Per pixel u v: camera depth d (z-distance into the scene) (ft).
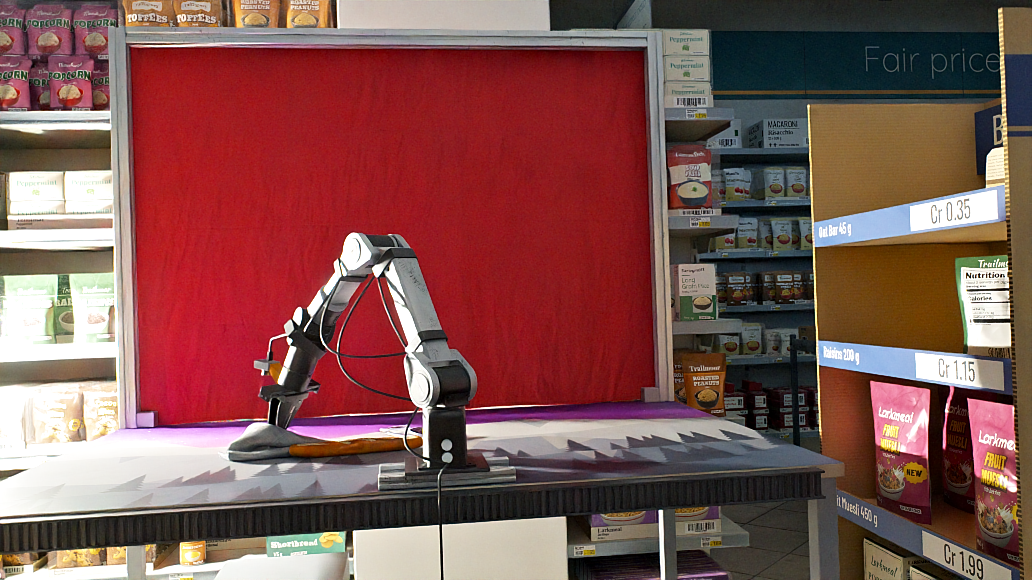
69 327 7.915
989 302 4.926
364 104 7.255
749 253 18.296
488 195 7.453
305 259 7.154
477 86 7.442
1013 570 3.913
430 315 4.600
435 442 4.306
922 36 20.370
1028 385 3.860
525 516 4.217
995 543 4.317
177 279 7.033
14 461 7.548
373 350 7.229
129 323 6.812
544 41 7.302
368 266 4.837
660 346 7.402
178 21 7.899
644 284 7.630
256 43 6.980
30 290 7.725
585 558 8.789
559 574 7.945
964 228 4.330
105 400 7.745
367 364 7.238
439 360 4.470
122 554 7.732
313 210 7.185
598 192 7.565
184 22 7.878
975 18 20.593
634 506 4.294
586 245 7.506
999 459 4.322
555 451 5.180
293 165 7.160
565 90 7.499
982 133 5.837
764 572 10.770
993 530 4.320
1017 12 3.879
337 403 7.229
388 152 7.293
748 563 11.144
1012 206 3.863
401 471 4.574
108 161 8.831
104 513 4.006
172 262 7.021
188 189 7.084
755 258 19.244
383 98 7.288
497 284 7.457
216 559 8.038
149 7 7.858
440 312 7.329
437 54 7.353
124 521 3.969
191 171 7.094
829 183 5.782
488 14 7.937
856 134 5.810
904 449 5.222
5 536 3.893
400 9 7.840
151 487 4.513
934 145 5.877
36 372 8.719
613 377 7.579
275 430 5.338
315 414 7.138
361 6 7.797
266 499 4.151
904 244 5.790
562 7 19.378
